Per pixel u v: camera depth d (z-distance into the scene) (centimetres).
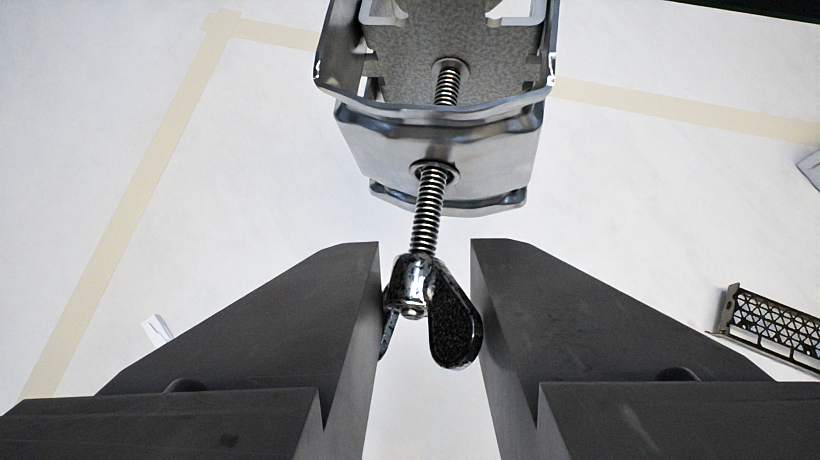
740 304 31.1
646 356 6.4
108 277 33.0
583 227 33.3
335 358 6.6
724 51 38.5
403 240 33.4
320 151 36.2
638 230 33.1
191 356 6.8
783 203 33.5
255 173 35.7
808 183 34.0
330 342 7.0
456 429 28.8
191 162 36.2
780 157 34.8
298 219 34.2
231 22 41.1
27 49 40.7
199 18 41.4
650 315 7.6
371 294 10.0
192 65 39.5
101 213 34.9
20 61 40.3
